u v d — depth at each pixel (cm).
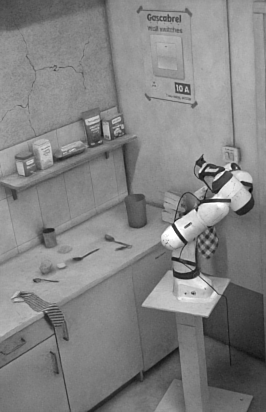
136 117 393.8
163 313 391.7
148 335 386.3
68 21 361.2
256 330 388.7
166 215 385.5
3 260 365.4
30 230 374.1
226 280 331.2
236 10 315.2
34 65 351.9
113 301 354.1
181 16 340.3
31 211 371.6
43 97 360.8
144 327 381.9
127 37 374.1
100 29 378.4
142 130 394.3
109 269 344.3
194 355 335.3
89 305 341.7
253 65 320.0
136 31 367.3
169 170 390.6
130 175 418.2
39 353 324.3
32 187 368.2
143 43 366.7
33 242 377.7
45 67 357.3
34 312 315.4
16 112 350.6
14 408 320.8
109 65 389.4
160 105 375.6
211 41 332.7
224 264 387.1
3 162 350.7
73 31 365.1
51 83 362.5
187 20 338.5
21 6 338.1
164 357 409.2
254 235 361.4
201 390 344.8
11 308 321.1
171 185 394.3
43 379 330.3
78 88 376.8
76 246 372.4
